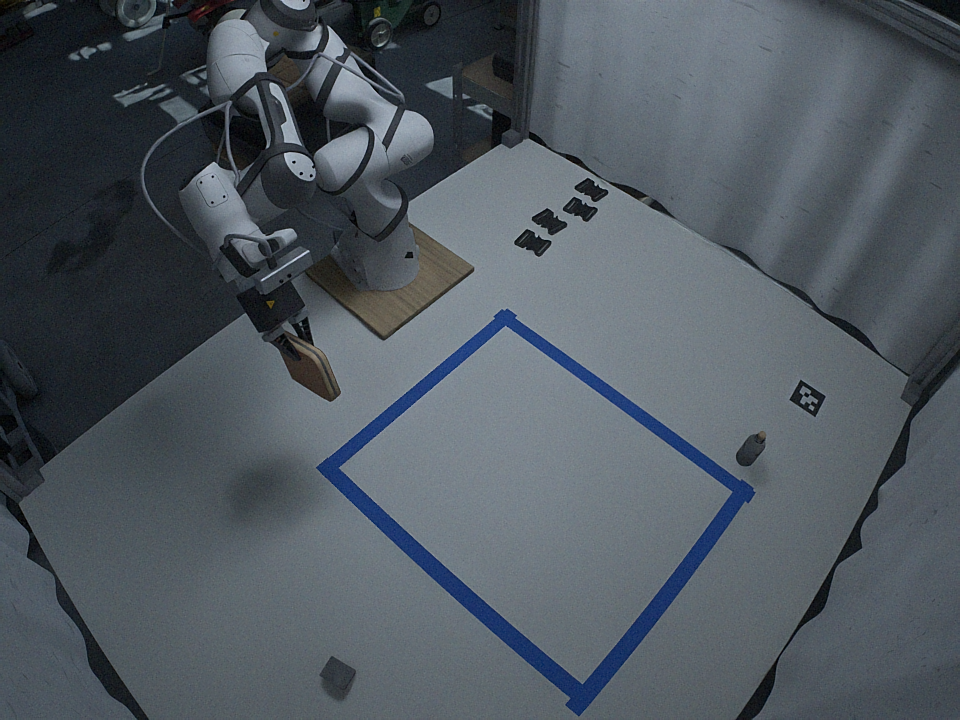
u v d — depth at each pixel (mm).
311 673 988
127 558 1089
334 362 1358
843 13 1004
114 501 1156
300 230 2676
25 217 2780
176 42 3794
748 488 1190
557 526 1150
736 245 1568
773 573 1087
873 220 1217
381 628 1037
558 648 1020
